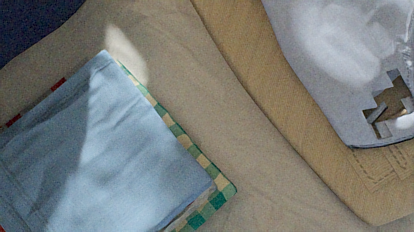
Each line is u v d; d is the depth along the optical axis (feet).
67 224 1.633
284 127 1.669
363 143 1.606
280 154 1.723
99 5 1.838
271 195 1.700
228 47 1.709
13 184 1.660
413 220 1.675
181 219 1.658
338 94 1.595
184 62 1.789
